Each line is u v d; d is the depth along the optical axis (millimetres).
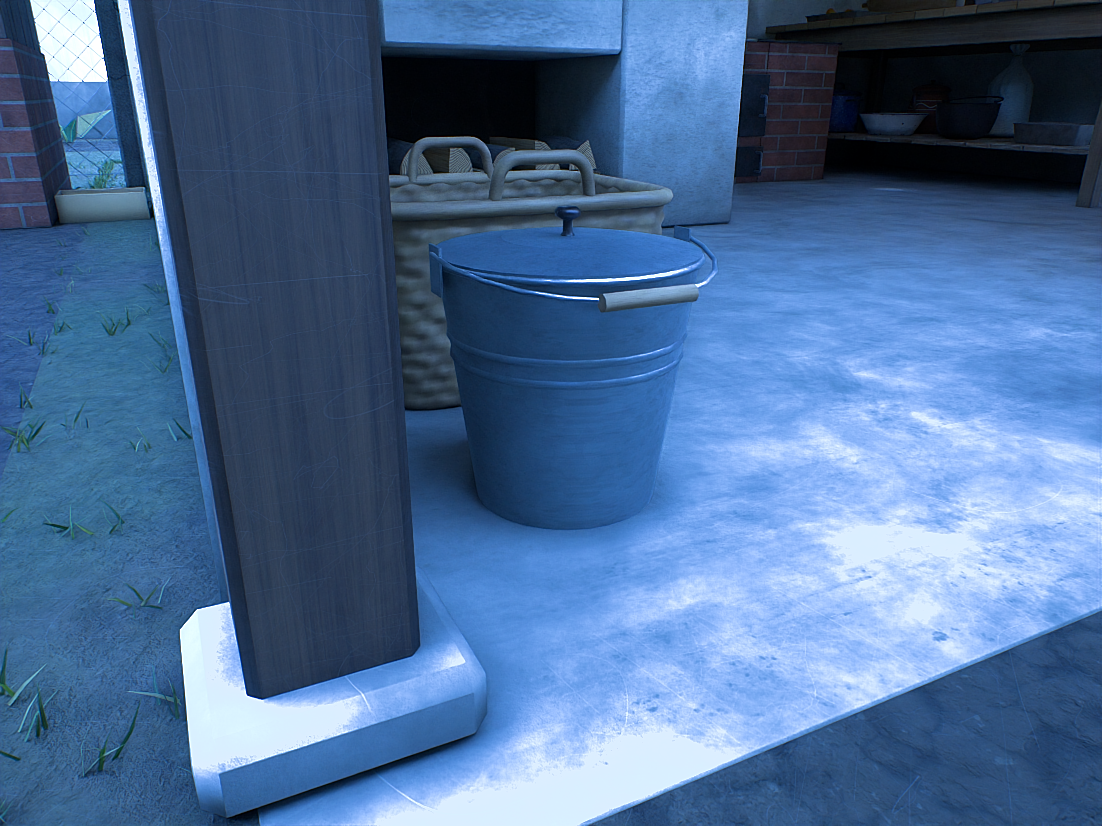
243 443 432
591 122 2589
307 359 432
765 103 3869
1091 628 658
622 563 741
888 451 980
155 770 514
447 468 927
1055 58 4099
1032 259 2160
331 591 485
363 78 398
